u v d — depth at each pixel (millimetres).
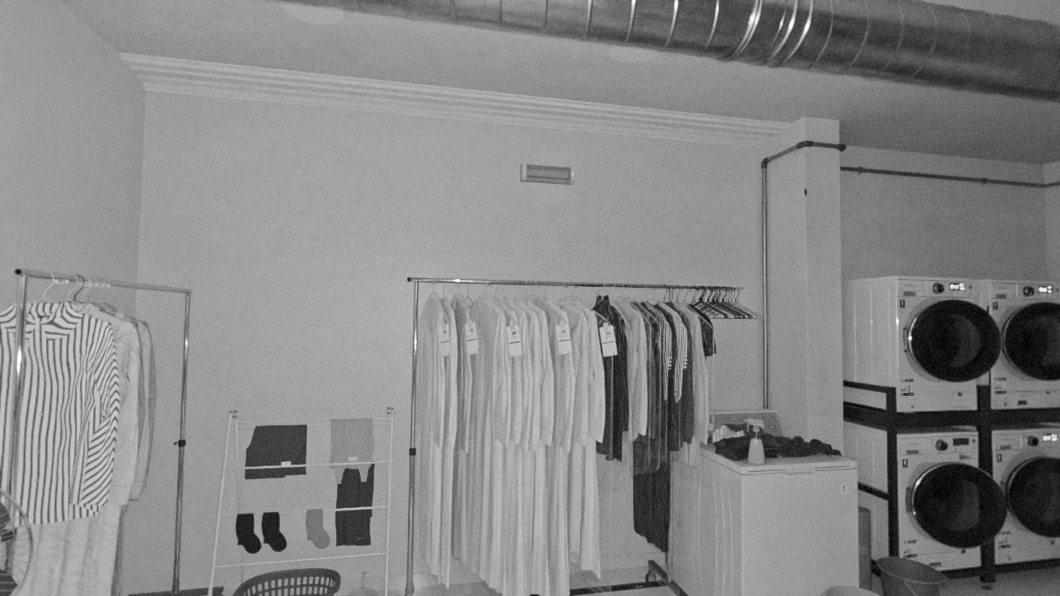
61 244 2329
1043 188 4404
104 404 1820
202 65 2837
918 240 4109
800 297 3450
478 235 3382
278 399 3091
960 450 3258
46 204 2230
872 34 1732
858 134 3770
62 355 1807
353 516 2930
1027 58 1870
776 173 3711
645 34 1642
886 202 4059
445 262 3330
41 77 2184
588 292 3524
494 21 1573
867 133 3748
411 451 2779
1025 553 3340
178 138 3034
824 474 2713
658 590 3208
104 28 2501
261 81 2976
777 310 3669
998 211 4291
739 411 3301
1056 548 3394
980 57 1840
